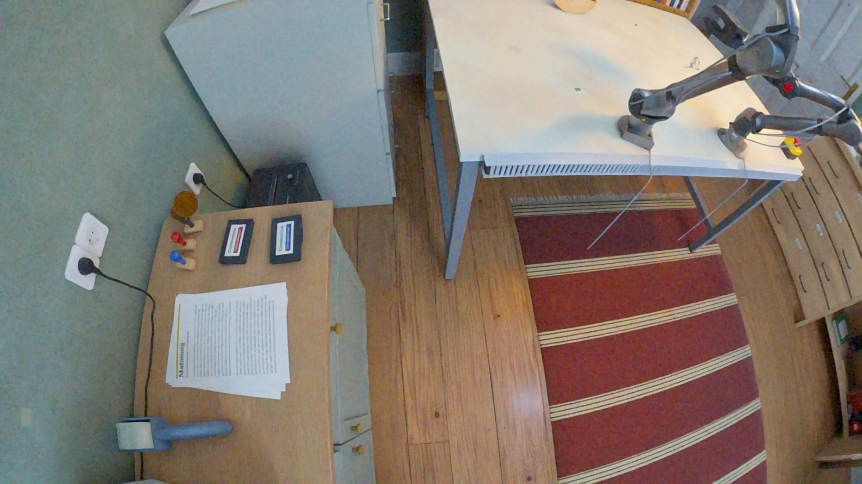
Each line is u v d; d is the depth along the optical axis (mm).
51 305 362
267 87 916
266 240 713
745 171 732
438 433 1161
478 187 1660
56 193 387
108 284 534
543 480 1068
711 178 1772
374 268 1459
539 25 984
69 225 425
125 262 598
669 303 1387
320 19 745
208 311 630
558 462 1094
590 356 1286
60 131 381
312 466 511
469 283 1437
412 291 1417
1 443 165
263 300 647
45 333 336
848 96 918
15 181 281
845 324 1091
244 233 704
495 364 1284
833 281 1016
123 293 581
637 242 1533
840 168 921
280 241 696
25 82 264
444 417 1189
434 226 1557
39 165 336
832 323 1134
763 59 311
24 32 223
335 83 950
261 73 864
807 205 1203
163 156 753
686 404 1164
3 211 257
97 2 388
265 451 516
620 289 1421
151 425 412
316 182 1392
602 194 1665
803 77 1266
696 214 1626
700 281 1437
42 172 346
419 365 1280
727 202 1690
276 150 1180
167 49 702
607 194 1667
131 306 604
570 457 1100
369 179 1416
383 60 1066
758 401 1123
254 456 509
